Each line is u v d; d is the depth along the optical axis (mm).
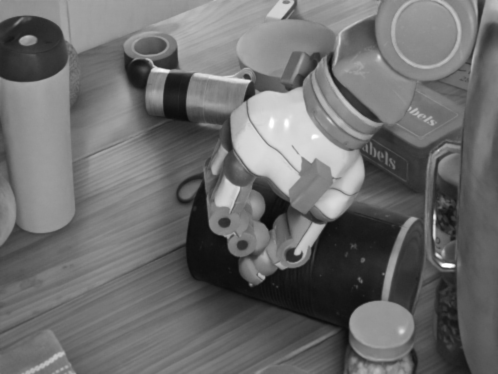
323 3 1855
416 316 1370
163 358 1333
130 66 1647
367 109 1029
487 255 990
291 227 1105
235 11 1845
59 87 1423
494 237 978
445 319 1310
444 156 1527
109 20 2001
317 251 1311
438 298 1322
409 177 1523
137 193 1538
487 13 1028
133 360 1332
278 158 1046
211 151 1597
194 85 1615
